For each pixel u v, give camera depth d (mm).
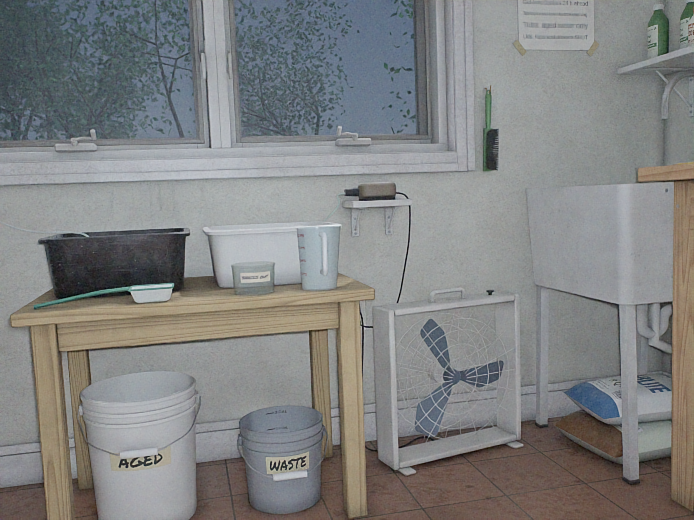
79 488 2022
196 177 2114
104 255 1712
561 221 2126
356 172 2235
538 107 2390
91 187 2060
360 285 1764
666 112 2126
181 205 2128
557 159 2426
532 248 2327
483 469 2057
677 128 2450
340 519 1774
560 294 2478
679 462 1773
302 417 1997
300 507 1829
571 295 2489
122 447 1686
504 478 1987
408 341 2352
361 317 2214
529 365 2473
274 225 2137
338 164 2225
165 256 1749
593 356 2535
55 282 1708
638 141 2498
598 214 1931
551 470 2030
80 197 2055
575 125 2431
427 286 2350
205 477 2080
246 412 2237
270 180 2188
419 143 2443
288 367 2258
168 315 1636
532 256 2336
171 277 1765
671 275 1886
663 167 1637
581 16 2396
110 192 2074
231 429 2218
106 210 2076
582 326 2512
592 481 1943
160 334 1635
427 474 2037
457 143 2318
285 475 1772
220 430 2212
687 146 2407
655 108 2503
